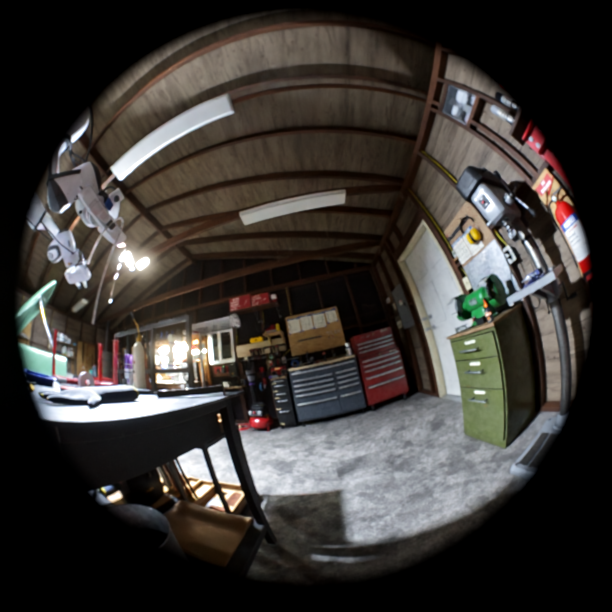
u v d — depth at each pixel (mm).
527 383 402
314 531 355
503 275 721
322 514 489
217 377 3104
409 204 1797
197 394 488
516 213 389
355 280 3544
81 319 2439
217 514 326
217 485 473
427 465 635
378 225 2662
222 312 3592
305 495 697
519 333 531
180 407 294
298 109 1113
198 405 346
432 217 1465
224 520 298
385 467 817
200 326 3479
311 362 2808
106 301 3049
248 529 277
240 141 1368
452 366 1549
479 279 982
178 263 3958
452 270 1318
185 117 617
